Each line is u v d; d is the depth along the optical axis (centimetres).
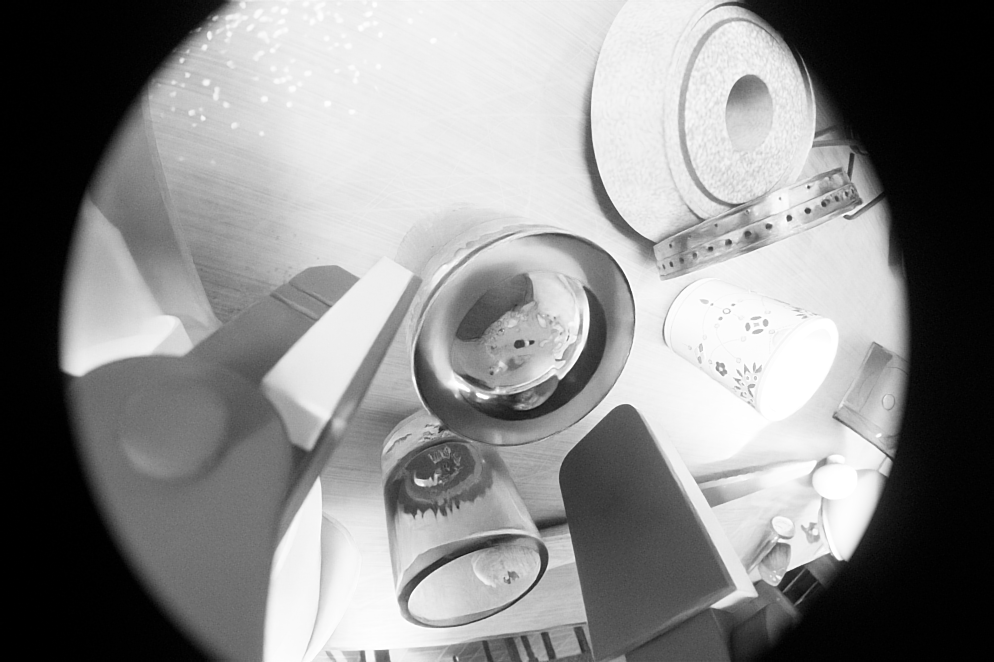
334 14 8.9
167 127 8.8
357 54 9.6
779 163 11.3
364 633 21.5
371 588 19.6
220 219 10.3
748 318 13.5
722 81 9.4
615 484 6.0
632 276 15.7
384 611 20.9
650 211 11.8
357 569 8.7
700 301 15.6
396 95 10.3
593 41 11.2
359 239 11.8
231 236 10.6
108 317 10.2
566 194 13.2
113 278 9.8
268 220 10.7
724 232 10.1
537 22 10.5
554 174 12.8
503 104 11.3
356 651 183.9
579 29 10.9
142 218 9.5
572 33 10.9
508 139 11.8
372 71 9.9
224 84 8.8
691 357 16.1
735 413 22.9
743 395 13.7
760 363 12.5
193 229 10.1
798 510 37.0
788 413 13.8
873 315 24.6
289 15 8.6
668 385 19.5
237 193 10.1
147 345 8.4
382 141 10.8
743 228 9.6
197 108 8.9
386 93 10.2
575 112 12.0
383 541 18.1
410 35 9.7
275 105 9.5
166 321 8.2
